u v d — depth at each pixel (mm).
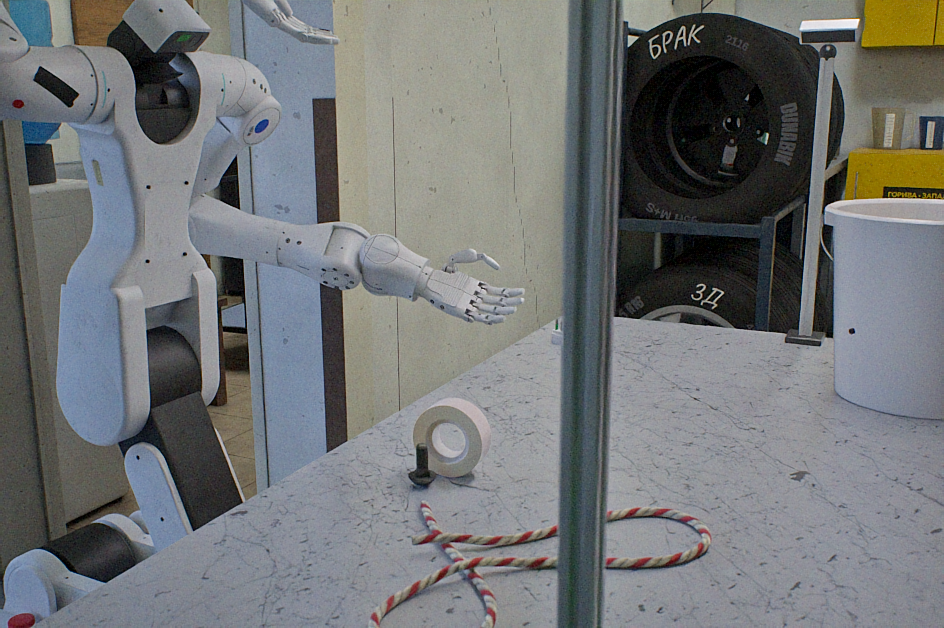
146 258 1401
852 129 4761
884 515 989
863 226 1268
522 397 1376
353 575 870
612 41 421
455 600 827
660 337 1709
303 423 1938
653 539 938
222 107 1474
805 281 1649
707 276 2925
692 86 3319
